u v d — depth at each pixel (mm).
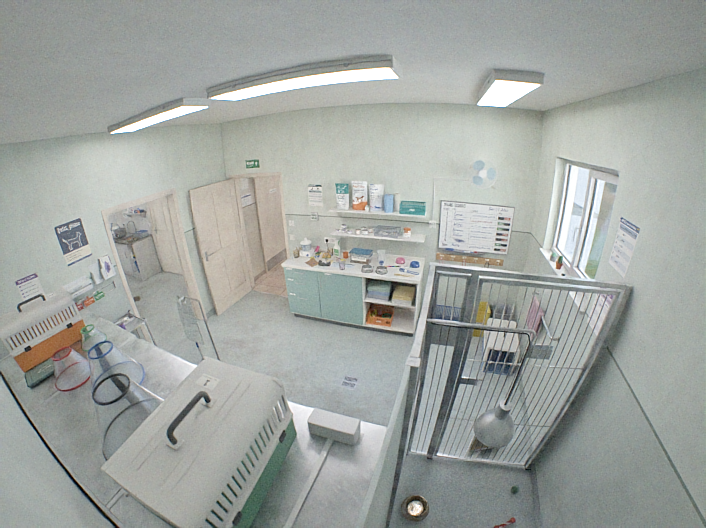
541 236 2748
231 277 4439
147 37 651
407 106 3074
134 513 534
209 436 560
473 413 2490
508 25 720
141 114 1827
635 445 824
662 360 807
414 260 3787
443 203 3382
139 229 5585
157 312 4243
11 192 1479
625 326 1123
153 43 707
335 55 1204
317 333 3855
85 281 2163
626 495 765
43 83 701
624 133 1172
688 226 742
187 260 3681
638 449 798
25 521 166
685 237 758
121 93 1166
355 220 3850
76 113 1261
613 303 1166
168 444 518
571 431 1413
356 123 3339
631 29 528
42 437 742
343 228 3840
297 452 812
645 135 989
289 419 793
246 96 1760
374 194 3466
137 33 605
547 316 2327
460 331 1531
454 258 3598
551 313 2239
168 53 831
